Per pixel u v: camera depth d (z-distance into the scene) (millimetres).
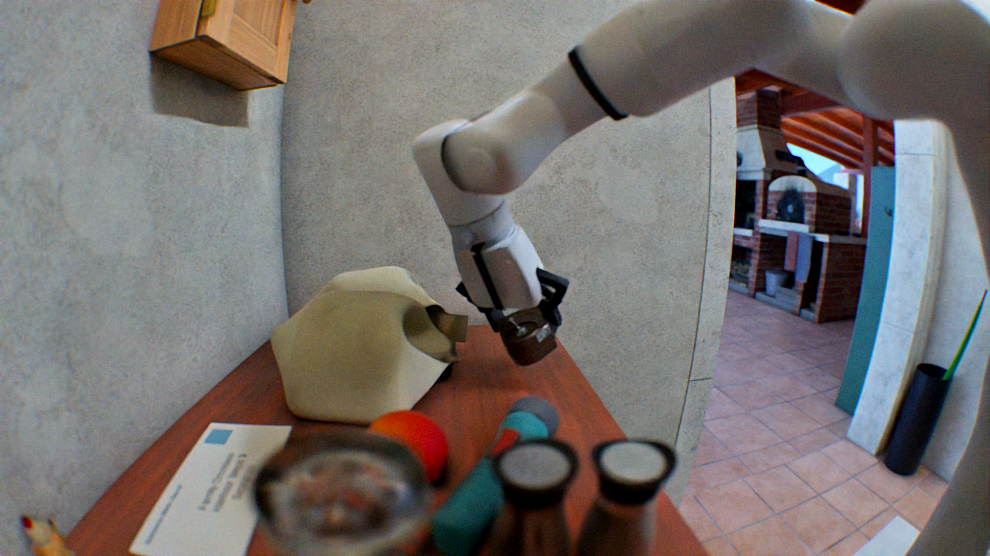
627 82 253
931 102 121
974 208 143
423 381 458
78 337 207
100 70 201
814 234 3180
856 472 1143
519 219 786
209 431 340
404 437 295
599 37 253
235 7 326
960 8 78
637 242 829
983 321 817
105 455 213
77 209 207
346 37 666
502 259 465
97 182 232
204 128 421
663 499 300
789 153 3783
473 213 428
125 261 285
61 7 117
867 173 3071
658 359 892
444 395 498
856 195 6888
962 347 870
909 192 1109
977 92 93
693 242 849
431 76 708
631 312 858
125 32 219
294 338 415
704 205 837
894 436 1114
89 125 206
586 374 871
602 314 848
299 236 729
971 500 130
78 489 160
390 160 729
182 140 374
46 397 152
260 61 414
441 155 371
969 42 82
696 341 896
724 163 822
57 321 180
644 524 203
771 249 4135
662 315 871
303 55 659
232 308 526
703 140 808
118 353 265
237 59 372
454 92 721
